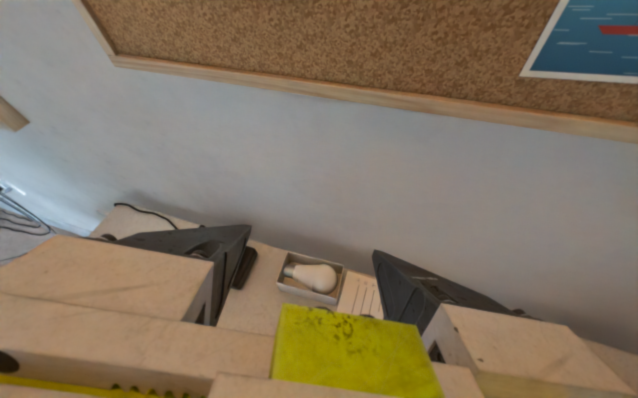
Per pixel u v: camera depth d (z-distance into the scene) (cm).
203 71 29.5
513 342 7.0
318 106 29.8
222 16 24.5
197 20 25.6
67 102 46.3
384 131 29.6
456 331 7.0
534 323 7.9
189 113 38.0
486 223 36.0
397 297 10.6
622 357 44.3
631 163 23.7
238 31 25.1
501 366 6.2
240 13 23.7
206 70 29.2
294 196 46.4
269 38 24.7
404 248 48.2
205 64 29.4
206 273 6.9
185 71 30.3
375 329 5.0
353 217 45.6
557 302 45.8
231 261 10.0
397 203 38.8
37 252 6.3
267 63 26.8
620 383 6.6
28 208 143.8
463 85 22.4
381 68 23.5
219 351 5.0
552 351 7.0
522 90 21.3
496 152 27.2
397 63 22.7
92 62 36.2
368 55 23.0
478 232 38.0
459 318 7.4
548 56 18.9
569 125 21.6
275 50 25.4
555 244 34.8
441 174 31.8
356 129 30.6
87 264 6.3
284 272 51.8
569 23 17.2
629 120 20.5
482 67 20.9
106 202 86.7
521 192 30.1
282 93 30.0
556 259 37.1
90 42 33.4
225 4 23.5
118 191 74.4
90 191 82.9
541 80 20.3
